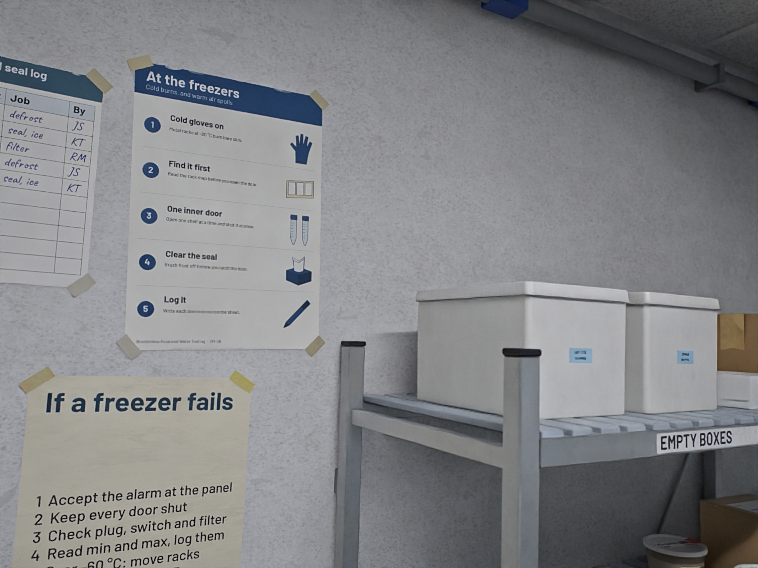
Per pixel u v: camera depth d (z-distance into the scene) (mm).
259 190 994
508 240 1248
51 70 856
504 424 683
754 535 1191
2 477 801
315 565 1004
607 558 1333
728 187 1635
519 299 790
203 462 926
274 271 999
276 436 985
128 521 870
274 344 992
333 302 1048
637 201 1451
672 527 1443
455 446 766
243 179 982
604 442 723
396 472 1089
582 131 1373
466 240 1196
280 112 1020
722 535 1248
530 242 1277
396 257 1115
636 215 1446
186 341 924
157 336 904
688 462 1486
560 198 1327
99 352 866
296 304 1014
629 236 1430
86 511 845
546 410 782
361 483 1054
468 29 1230
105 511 857
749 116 1704
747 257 1659
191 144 945
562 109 1346
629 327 901
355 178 1083
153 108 921
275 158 1011
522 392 666
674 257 1506
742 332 1186
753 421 876
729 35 1508
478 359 853
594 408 824
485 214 1223
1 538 796
